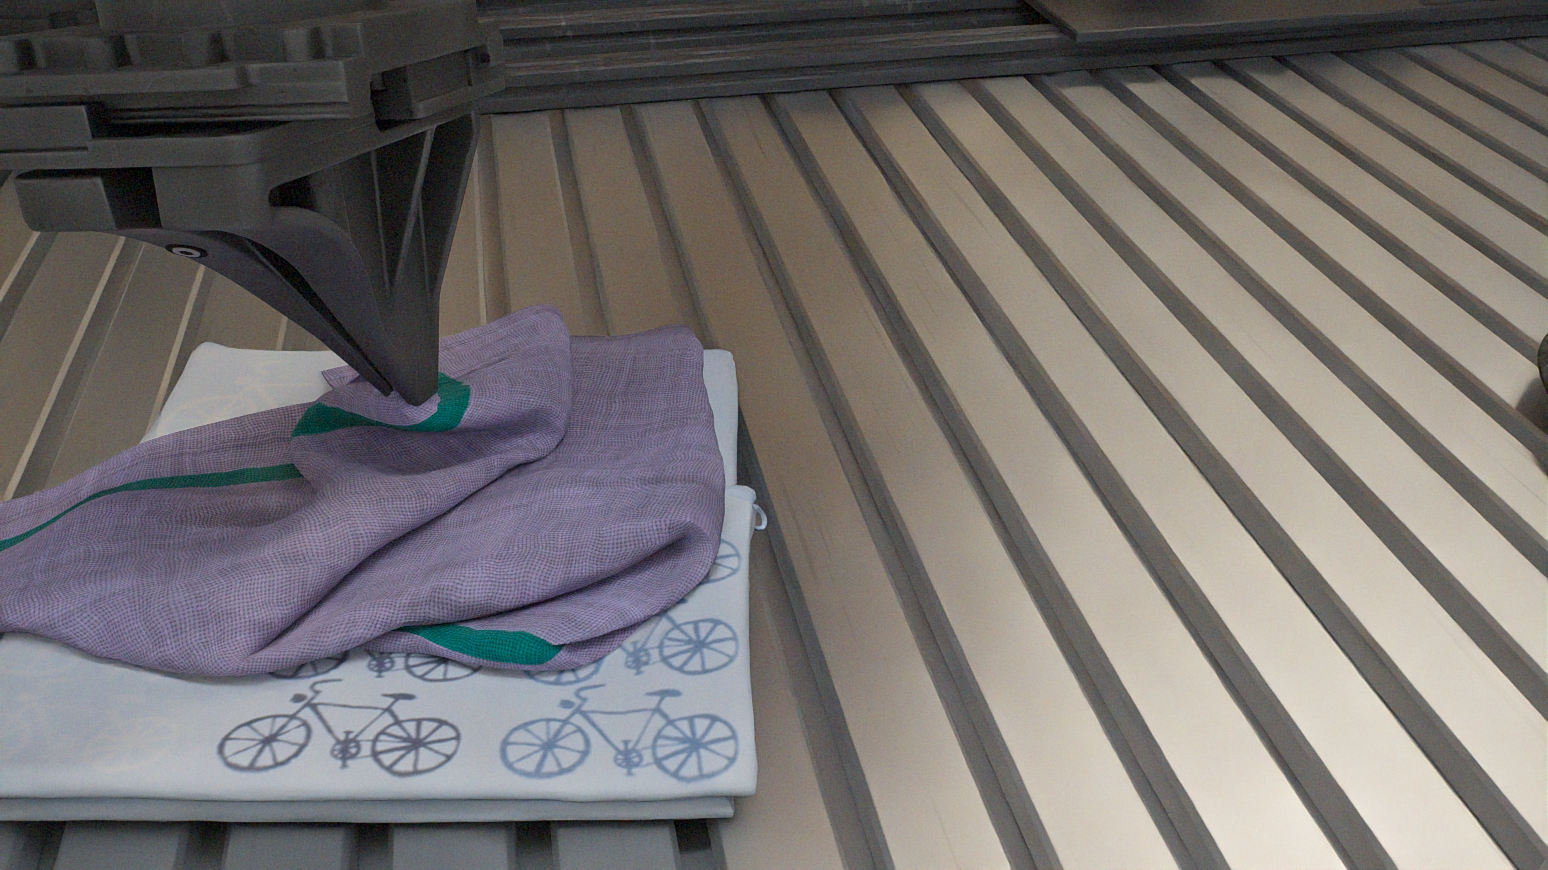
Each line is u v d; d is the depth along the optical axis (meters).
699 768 0.290
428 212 0.342
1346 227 0.549
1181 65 0.712
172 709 0.304
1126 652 0.343
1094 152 0.614
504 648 0.309
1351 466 0.410
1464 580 0.366
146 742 0.293
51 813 0.291
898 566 0.390
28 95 0.243
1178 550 0.377
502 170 0.597
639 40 0.721
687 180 0.588
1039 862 0.299
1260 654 0.343
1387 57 0.722
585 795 0.287
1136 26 0.682
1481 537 0.382
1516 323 0.483
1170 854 0.291
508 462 0.375
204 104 0.244
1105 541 0.380
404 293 0.338
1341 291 0.504
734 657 0.316
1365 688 0.333
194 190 0.244
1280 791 0.306
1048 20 0.761
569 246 0.537
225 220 0.246
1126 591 0.363
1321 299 0.498
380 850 0.307
